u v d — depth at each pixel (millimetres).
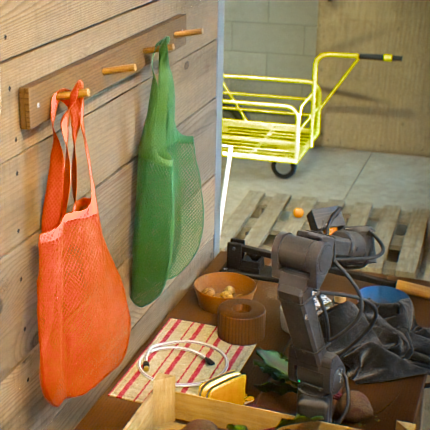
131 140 2101
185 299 2509
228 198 5742
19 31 1591
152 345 2276
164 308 2430
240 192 5837
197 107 2495
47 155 1737
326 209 2075
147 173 2058
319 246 1717
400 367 2102
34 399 1796
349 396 1868
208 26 2501
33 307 1752
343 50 6376
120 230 2094
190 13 2361
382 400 2038
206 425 1836
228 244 2638
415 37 6171
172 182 2037
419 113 6301
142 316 2293
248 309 2309
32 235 1720
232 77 6326
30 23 1623
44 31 1672
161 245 2056
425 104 6269
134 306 2228
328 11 6341
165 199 2041
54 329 1691
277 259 1760
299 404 1884
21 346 1725
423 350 2190
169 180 2152
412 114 6321
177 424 1950
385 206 5153
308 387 1896
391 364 2099
